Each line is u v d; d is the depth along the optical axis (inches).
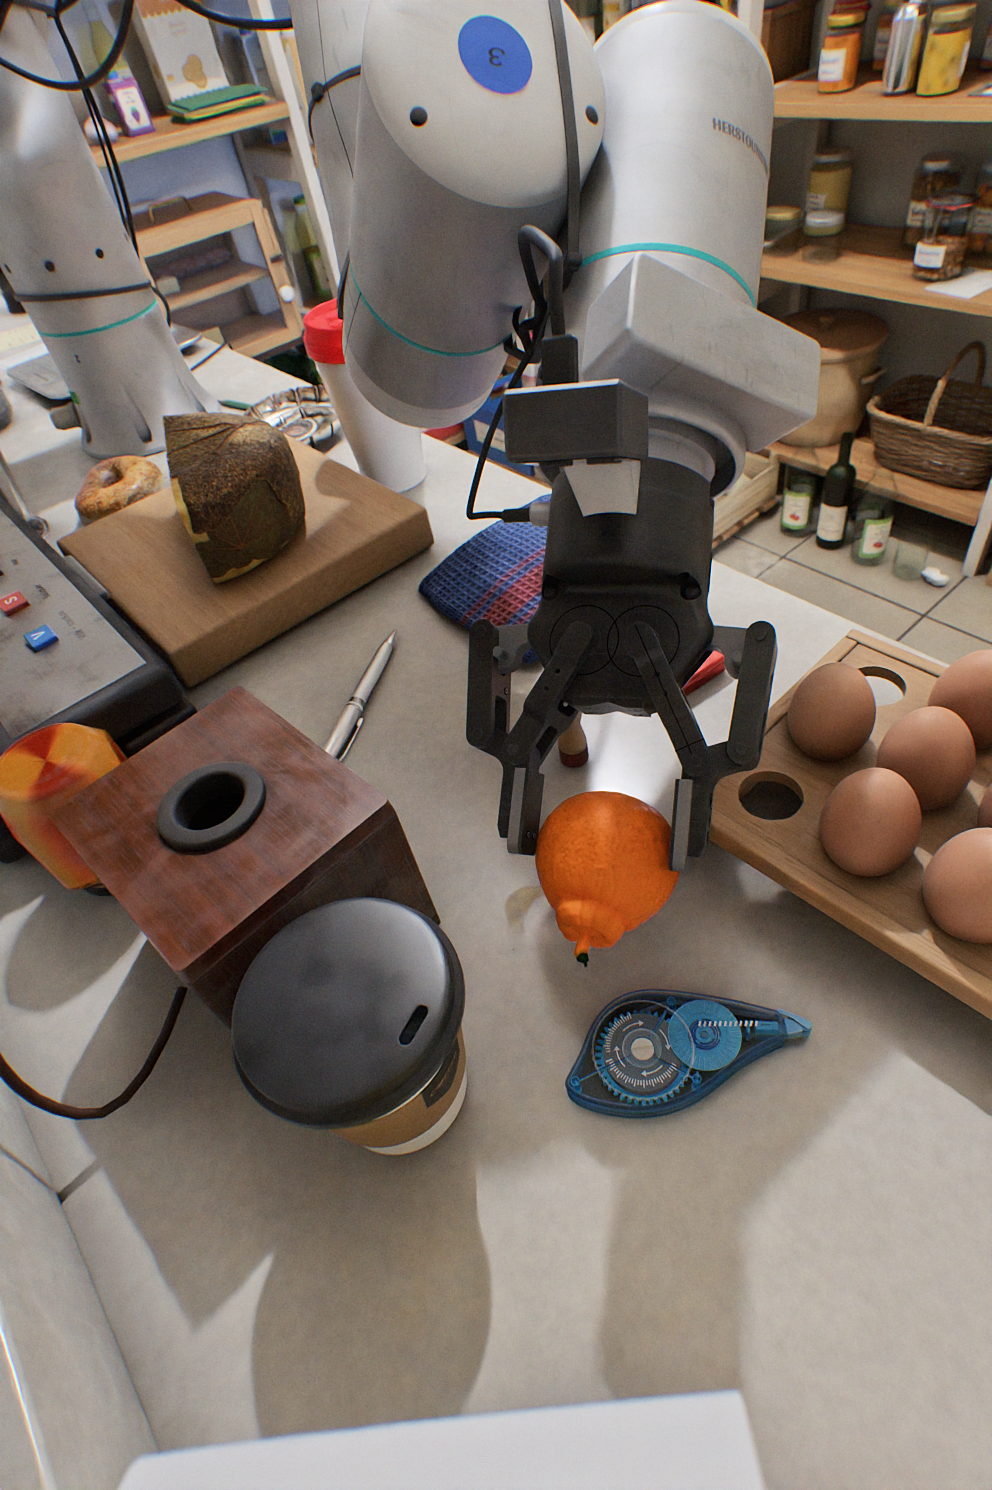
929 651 71.22
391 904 12.63
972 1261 11.87
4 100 27.34
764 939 15.74
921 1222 12.26
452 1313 12.17
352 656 23.33
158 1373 12.14
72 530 30.71
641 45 13.47
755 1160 13.10
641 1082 13.65
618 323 11.70
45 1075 15.60
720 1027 14.25
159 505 27.85
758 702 12.67
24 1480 9.19
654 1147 13.41
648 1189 12.99
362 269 15.50
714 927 16.05
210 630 22.46
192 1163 14.13
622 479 12.21
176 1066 15.39
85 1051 15.84
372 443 27.88
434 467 30.60
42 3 27.89
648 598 13.54
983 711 15.42
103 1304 12.84
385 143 12.45
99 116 30.34
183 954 12.21
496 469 29.90
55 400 40.26
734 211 13.34
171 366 34.03
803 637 21.57
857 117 62.44
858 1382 11.11
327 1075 10.84
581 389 10.17
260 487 22.70
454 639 23.29
